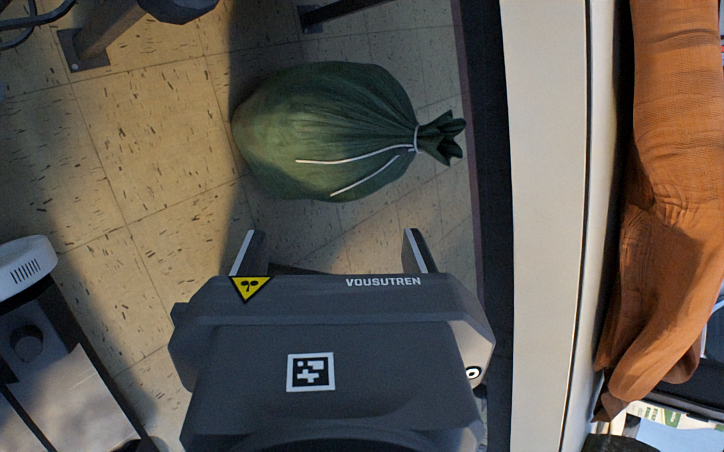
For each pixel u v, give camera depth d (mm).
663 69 149
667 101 151
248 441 93
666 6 143
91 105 711
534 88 156
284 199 1010
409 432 95
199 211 923
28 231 663
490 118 232
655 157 163
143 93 782
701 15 139
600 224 192
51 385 566
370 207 1393
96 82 710
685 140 151
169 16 160
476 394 1917
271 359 115
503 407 334
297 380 109
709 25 140
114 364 816
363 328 127
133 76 760
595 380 304
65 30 649
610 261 247
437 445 101
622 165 232
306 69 836
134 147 788
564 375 208
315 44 1100
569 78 145
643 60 155
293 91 732
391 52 1353
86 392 609
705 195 154
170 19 164
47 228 687
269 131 745
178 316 146
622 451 313
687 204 161
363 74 766
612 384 223
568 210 169
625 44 197
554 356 207
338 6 968
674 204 167
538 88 155
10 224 639
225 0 877
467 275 2074
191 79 854
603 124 166
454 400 104
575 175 160
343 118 728
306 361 115
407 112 771
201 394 104
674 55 146
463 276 2039
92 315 770
